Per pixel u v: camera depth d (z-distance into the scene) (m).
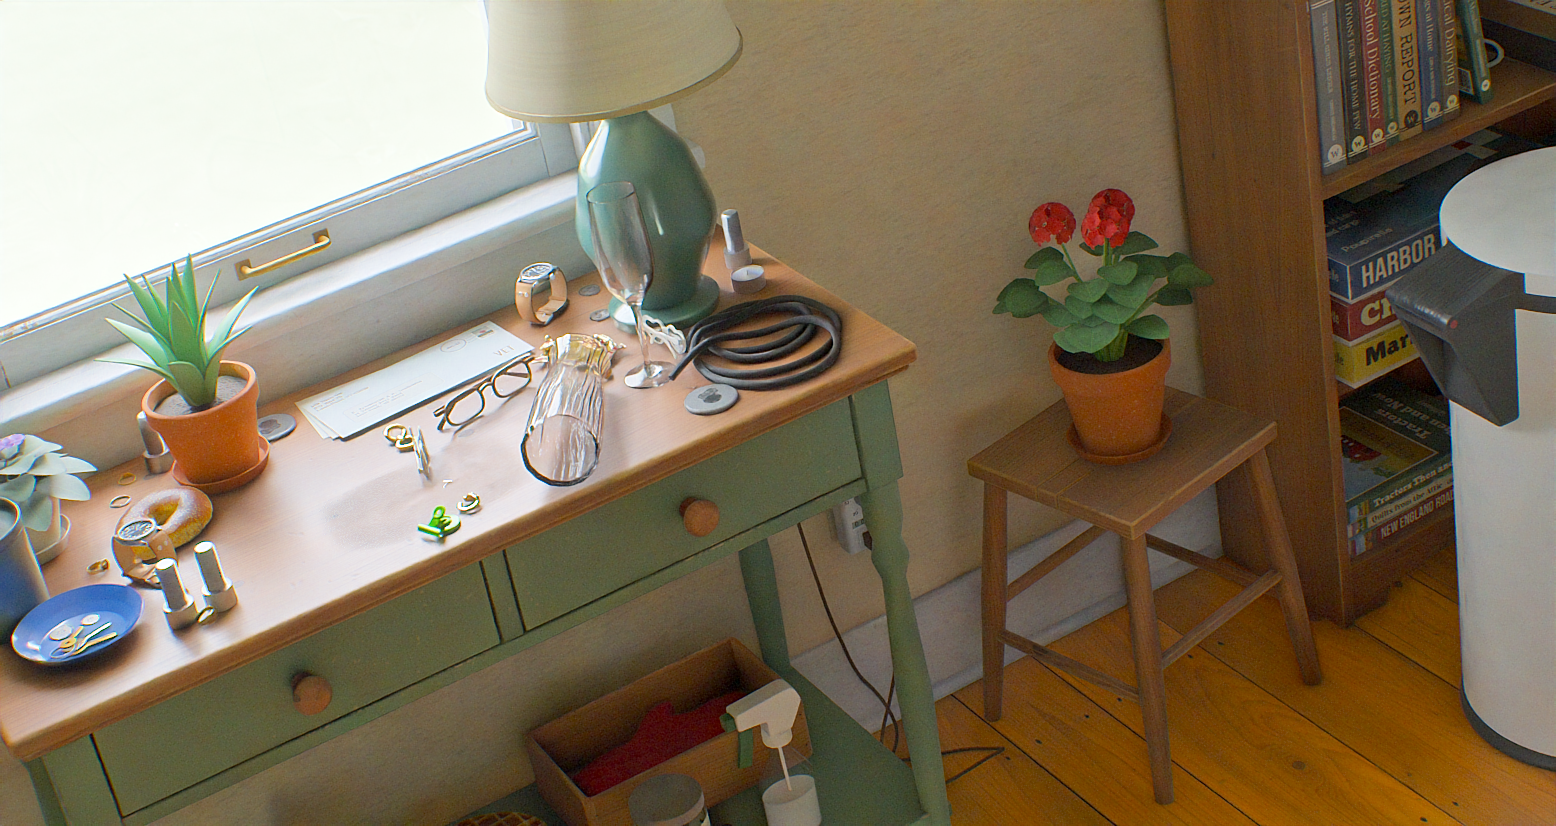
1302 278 3.239
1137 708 3.396
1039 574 3.381
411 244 2.875
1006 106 3.238
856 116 3.127
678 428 2.607
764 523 2.697
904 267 3.243
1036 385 3.423
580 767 3.148
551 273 2.849
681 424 2.613
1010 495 3.467
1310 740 3.274
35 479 2.541
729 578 3.271
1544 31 3.343
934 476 3.387
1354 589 3.460
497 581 2.549
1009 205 3.295
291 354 2.830
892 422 2.731
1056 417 3.296
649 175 2.708
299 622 2.417
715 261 2.935
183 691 2.389
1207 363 3.516
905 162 3.188
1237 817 3.167
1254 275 3.332
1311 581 3.493
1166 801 3.209
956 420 3.373
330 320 2.840
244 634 2.402
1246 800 3.193
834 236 3.171
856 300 3.222
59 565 2.579
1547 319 2.839
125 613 2.458
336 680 2.495
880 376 2.673
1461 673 3.340
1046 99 3.266
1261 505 3.239
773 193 3.104
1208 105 3.277
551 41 2.579
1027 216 3.316
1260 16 3.106
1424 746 3.225
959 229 3.267
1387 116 3.215
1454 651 3.384
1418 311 2.858
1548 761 3.138
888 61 3.123
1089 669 3.243
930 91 3.170
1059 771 3.308
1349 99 3.167
